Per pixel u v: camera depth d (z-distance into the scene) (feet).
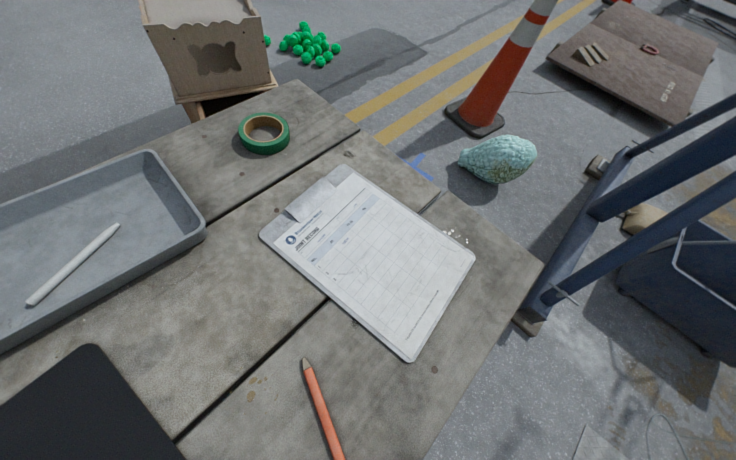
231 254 1.307
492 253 1.494
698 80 8.016
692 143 3.369
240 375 1.073
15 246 1.186
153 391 1.011
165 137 1.604
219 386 1.044
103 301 1.138
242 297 1.216
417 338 1.207
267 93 1.911
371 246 1.404
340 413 1.049
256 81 2.895
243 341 1.130
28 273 1.140
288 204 1.486
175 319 1.139
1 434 0.894
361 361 1.148
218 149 1.610
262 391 1.053
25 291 1.106
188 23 2.244
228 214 1.411
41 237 1.219
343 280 1.295
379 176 1.667
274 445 0.978
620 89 7.166
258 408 1.025
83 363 1.015
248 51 2.614
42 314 0.972
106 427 0.935
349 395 1.082
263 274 1.279
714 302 3.623
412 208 1.578
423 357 1.186
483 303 1.344
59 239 1.225
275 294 1.240
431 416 1.082
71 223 1.267
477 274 1.419
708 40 9.719
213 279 1.239
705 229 4.199
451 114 6.160
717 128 3.159
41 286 1.122
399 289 1.308
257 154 1.628
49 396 0.956
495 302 1.355
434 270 1.381
